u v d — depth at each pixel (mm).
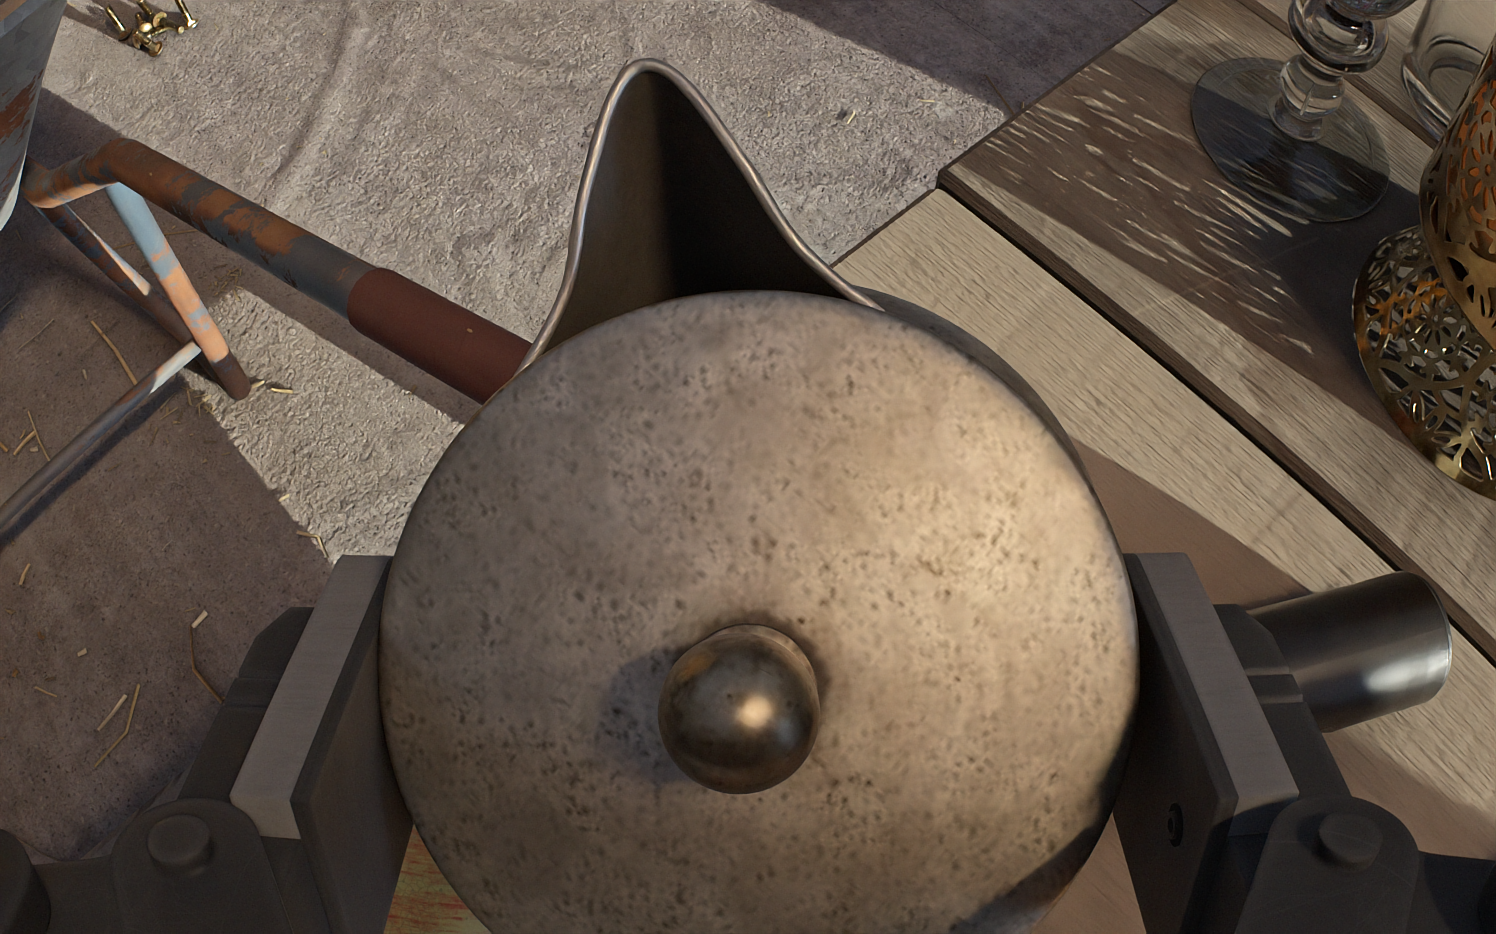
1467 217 300
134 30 1434
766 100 1455
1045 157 397
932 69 1490
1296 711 105
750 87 1464
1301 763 99
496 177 1389
